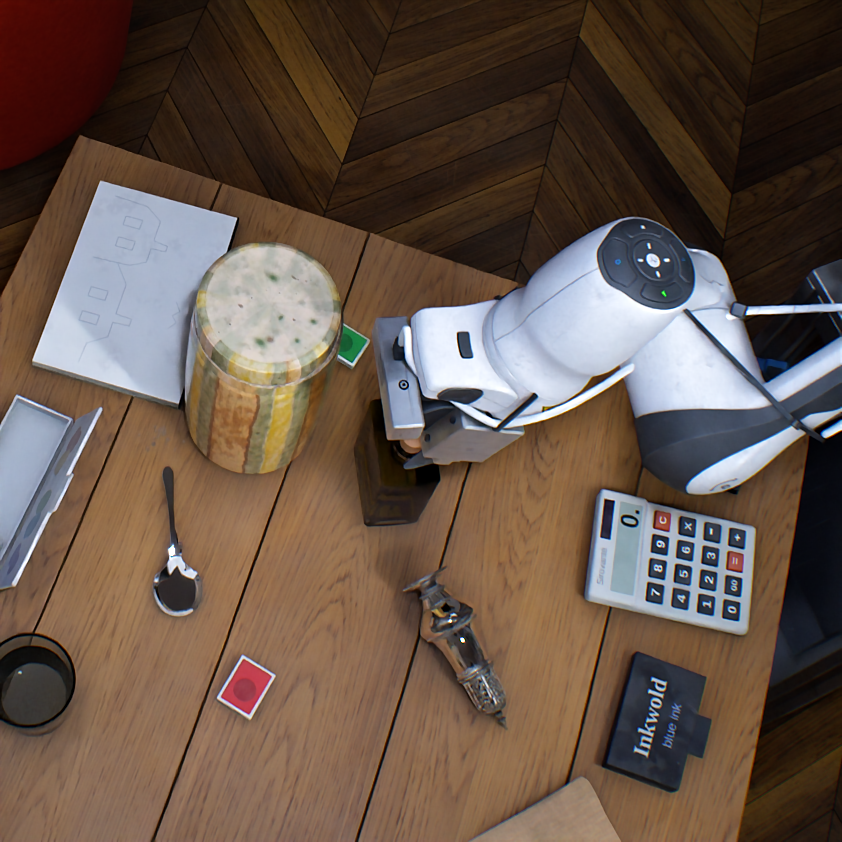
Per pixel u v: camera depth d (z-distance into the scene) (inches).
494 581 47.95
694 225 90.28
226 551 48.32
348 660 46.41
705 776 44.44
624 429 51.05
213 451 48.66
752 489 49.87
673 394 36.63
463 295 53.80
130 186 55.94
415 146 92.85
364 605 47.42
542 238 89.42
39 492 49.04
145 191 55.84
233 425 45.72
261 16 98.16
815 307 36.22
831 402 34.82
